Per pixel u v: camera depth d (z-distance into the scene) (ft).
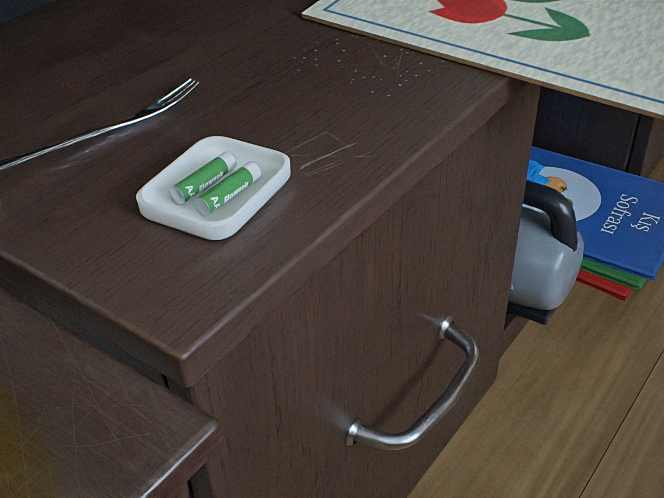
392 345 1.903
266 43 1.948
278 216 1.414
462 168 1.861
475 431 2.874
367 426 1.887
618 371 3.071
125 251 1.352
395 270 1.761
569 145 3.615
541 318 2.882
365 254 1.613
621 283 3.026
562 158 3.610
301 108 1.702
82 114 1.709
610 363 3.103
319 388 1.664
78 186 1.503
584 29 1.874
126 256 1.341
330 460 1.849
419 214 1.757
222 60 1.885
